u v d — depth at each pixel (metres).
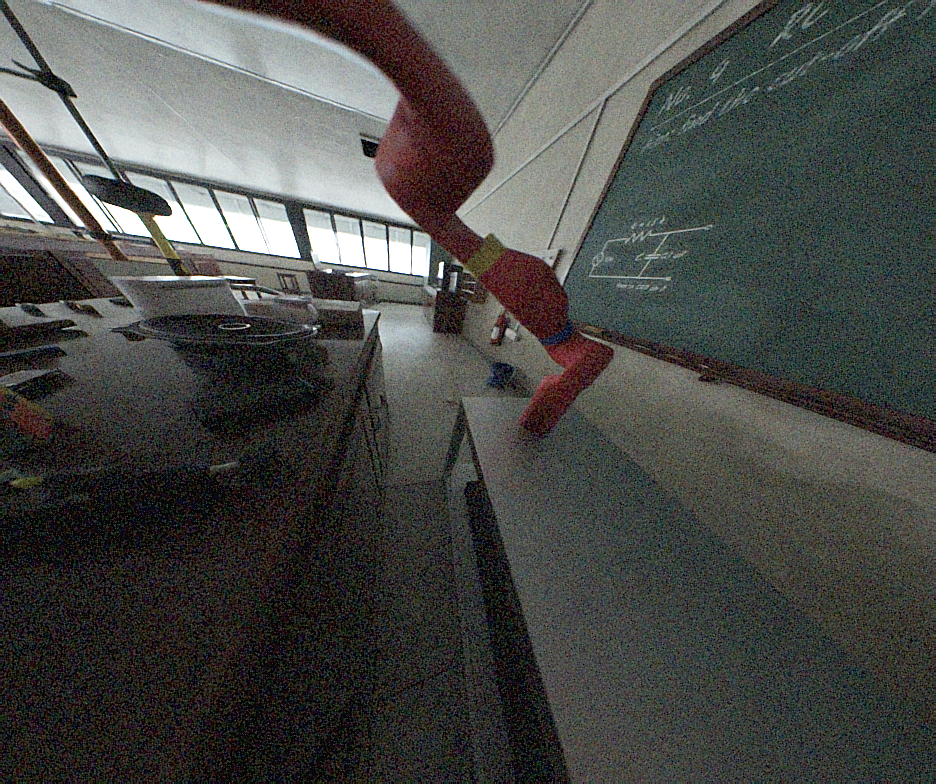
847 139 0.506
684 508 0.397
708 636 0.243
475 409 0.610
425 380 1.956
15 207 3.763
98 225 0.495
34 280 2.100
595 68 1.153
